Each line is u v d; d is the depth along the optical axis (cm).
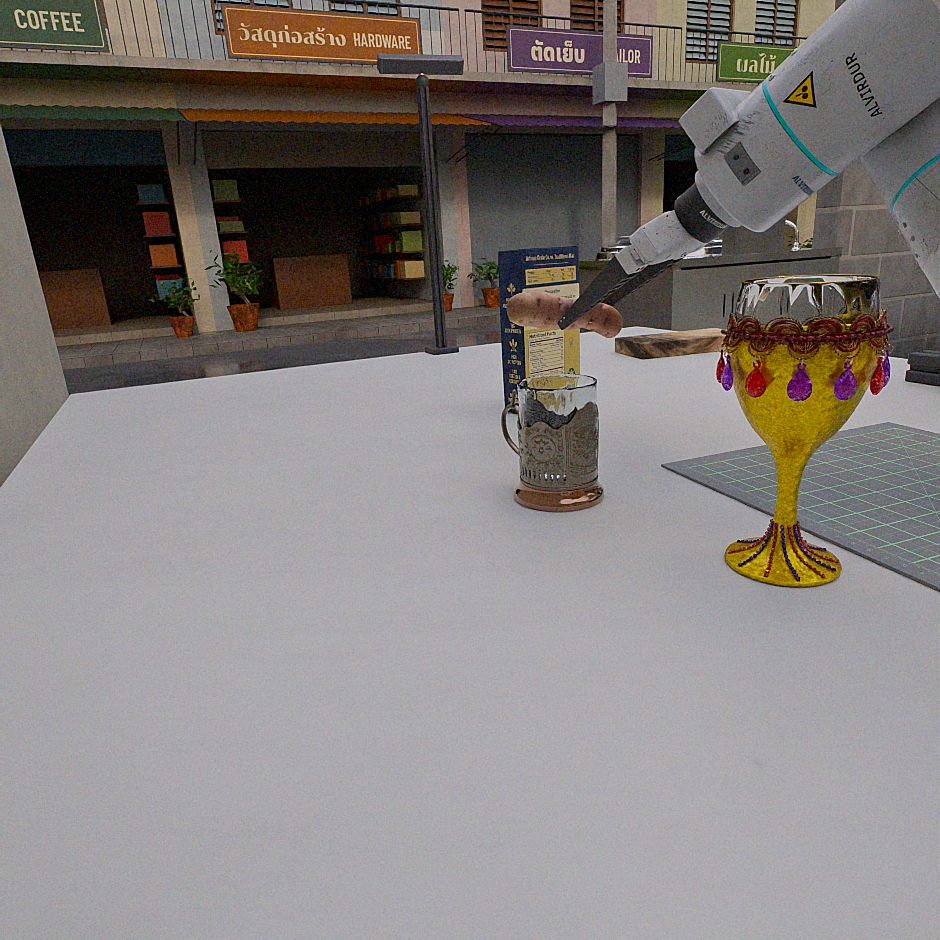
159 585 47.3
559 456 54.8
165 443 85.7
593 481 56.8
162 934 22.4
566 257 86.5
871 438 69.3
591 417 54.8
